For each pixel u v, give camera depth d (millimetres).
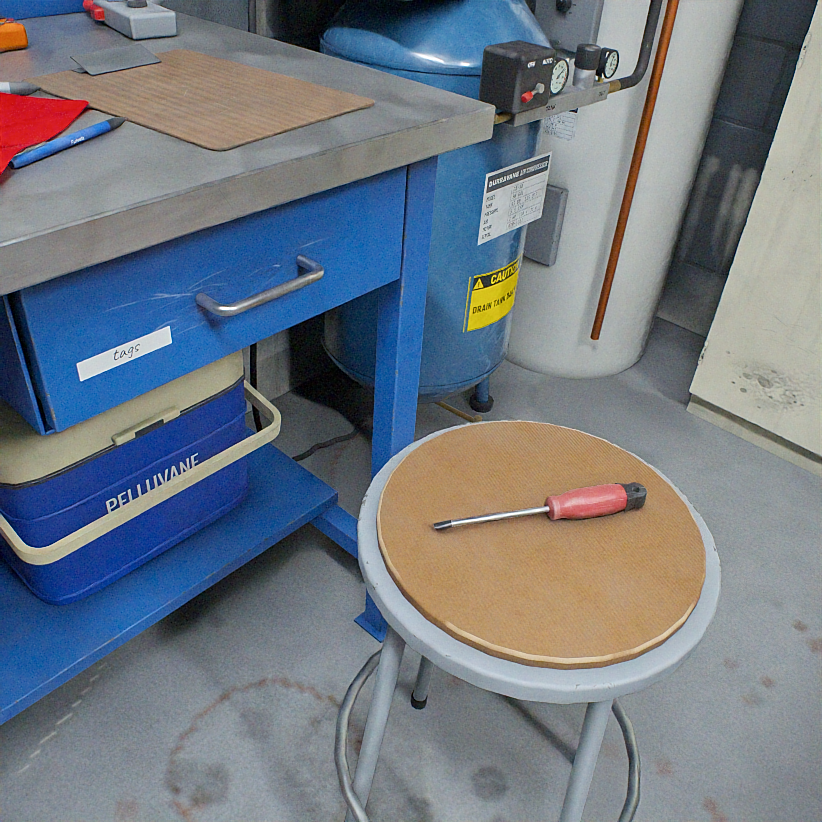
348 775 940
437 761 1177
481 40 1201
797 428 1742
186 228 617
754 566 1549
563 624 650
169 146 676
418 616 661
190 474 1072
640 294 1921
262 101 792
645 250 1837
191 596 1165
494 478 792
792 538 1621
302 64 939
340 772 942
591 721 708
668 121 1640
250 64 924
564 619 654
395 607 667
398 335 985
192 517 1205
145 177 615
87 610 1107
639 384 2049
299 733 1198
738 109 1934
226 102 782
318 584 1438
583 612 661
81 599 1108
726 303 1733
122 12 987
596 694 623
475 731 1222
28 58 892
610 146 1662
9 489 944
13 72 840
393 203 842
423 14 1193
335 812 1103
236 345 761
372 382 1578
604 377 2063
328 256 803
